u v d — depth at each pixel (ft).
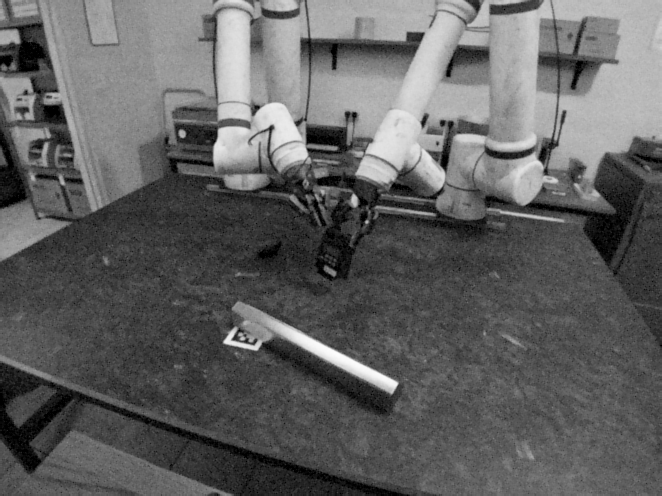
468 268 3.711
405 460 1.967
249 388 2.369
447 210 4.578
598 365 2.574
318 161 6.720
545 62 6.200
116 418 4.963
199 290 3.273
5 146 10.779
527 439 2.071
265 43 4.018
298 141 3.210
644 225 5.322
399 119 2.936
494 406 2.278
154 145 8.919
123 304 3.063
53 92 8.776
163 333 2.780
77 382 2.332
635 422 2.143
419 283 3.460
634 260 5.614
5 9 7.469
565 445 2.029
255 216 4.650
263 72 7.751
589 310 3.143
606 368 2.547
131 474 1.839
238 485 4.266
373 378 2.246
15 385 5.026
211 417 2.169
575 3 5.637
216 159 3.523
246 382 2.410
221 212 4.732
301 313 3.042
